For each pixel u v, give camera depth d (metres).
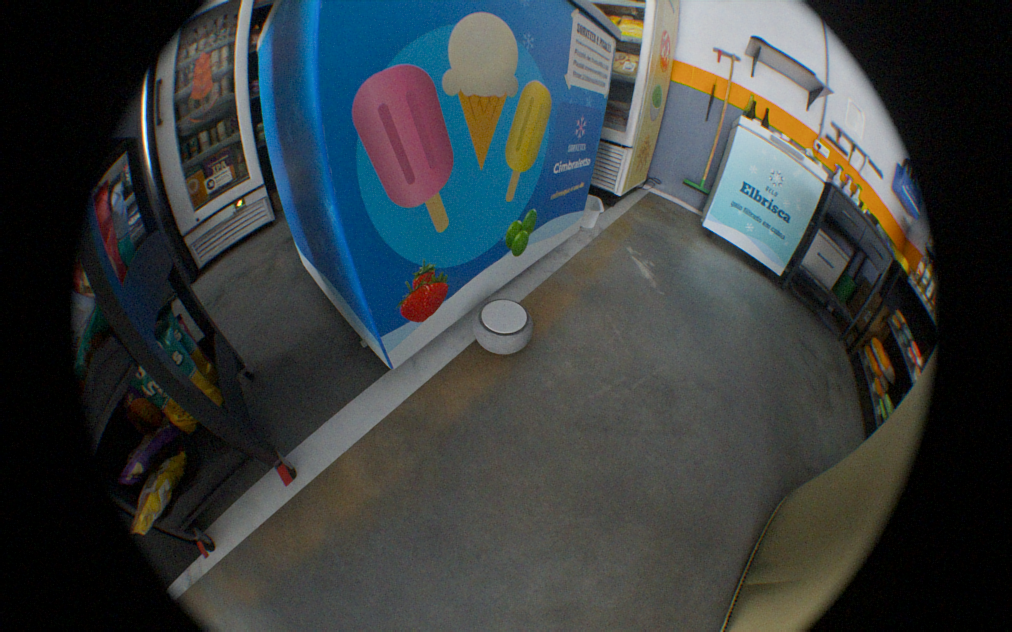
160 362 0.123
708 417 0.559
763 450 0.466
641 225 1.334
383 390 0.573
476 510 0.416
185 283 0.269
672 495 0.427
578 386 0.622
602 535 0.382
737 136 0.880
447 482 0.449
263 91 0.296
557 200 0.745
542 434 0.535
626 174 1.256
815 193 0.664
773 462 0.432
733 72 0.827
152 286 0.136
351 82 0.189
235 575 0.152
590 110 0.611
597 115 0.657
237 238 0.977
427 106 0.287
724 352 0.723
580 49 0.416
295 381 0.550
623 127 1.097
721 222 1.246
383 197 0.324
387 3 0.135
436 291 0.527
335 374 0.584
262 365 0.561
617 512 0.414
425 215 0.404
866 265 0.632
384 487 0.423
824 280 0.886
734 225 1.192
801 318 0.937
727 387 0.624
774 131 0.888
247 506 0.298
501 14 0.241
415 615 0.248
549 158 0.593
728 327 0.813
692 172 1.572
